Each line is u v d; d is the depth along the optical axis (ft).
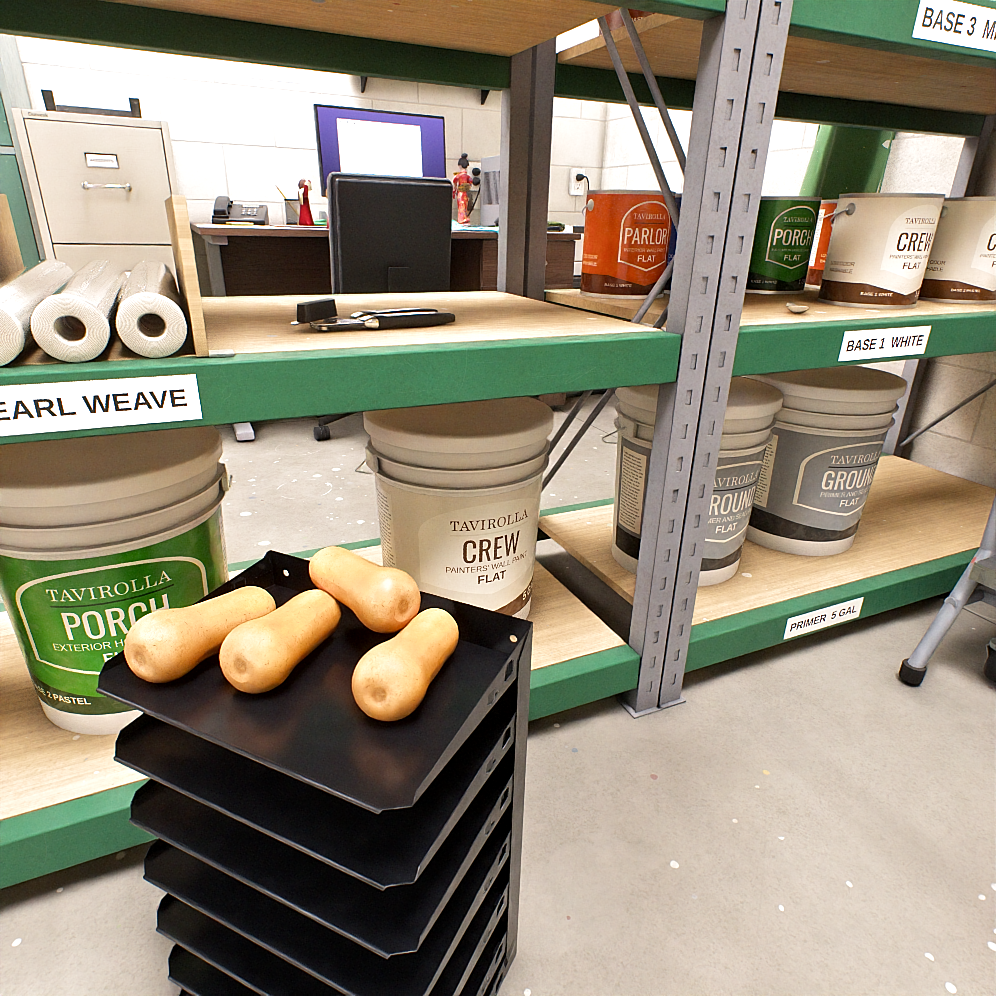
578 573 5.247
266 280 8.962
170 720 1.662
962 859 2.960
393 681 1.622
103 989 2.393
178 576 2.885
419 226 7.279
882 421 4.409
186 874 2.047
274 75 8.626
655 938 2.597
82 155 6.461
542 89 4.096
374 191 6.885
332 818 1.692
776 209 4.532
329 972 1.789
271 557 2.361
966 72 4.148
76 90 7.881
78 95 7.904
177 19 3.257
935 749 3.573
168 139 6.694
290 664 1.764
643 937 2.599
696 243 2.799
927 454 6.797
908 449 6.967
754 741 3.590
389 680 1.622
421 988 1.765
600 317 3.401
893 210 3.823
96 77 7.914
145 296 2.139
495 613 2.014
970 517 5.451
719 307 2.972
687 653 3.772
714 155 2.685
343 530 5.868
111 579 2.700
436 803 1.762
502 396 2.683
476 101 9.775
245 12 3.220
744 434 3.878
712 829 3.065
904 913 2.721
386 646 1.686
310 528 5.891
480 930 2.194
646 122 9.856
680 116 9.221
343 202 6.776
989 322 3.838
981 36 3.051
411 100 9.408
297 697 1.777
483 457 3.217
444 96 9.569
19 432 2.029
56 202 6.505
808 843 3.011
